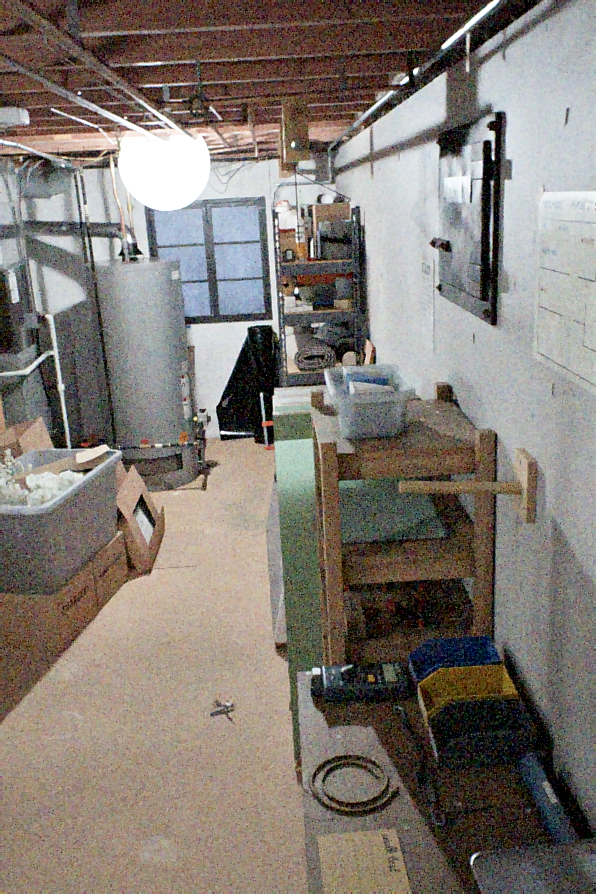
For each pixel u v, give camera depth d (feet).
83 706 10.698
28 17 3.473
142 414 17.912
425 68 7.405
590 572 4.422
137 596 13.594
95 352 18.034
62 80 8.023
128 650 11.969
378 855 4.612
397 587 7.776
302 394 8.849
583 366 4.333
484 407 6.538
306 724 5.791
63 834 8.556
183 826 8.564
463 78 6.633
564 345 4.603
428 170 8.308
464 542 6.768
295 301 16.323
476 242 6.144
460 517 7.283
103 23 5.493
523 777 5.047
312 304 14.984
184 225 20.893
